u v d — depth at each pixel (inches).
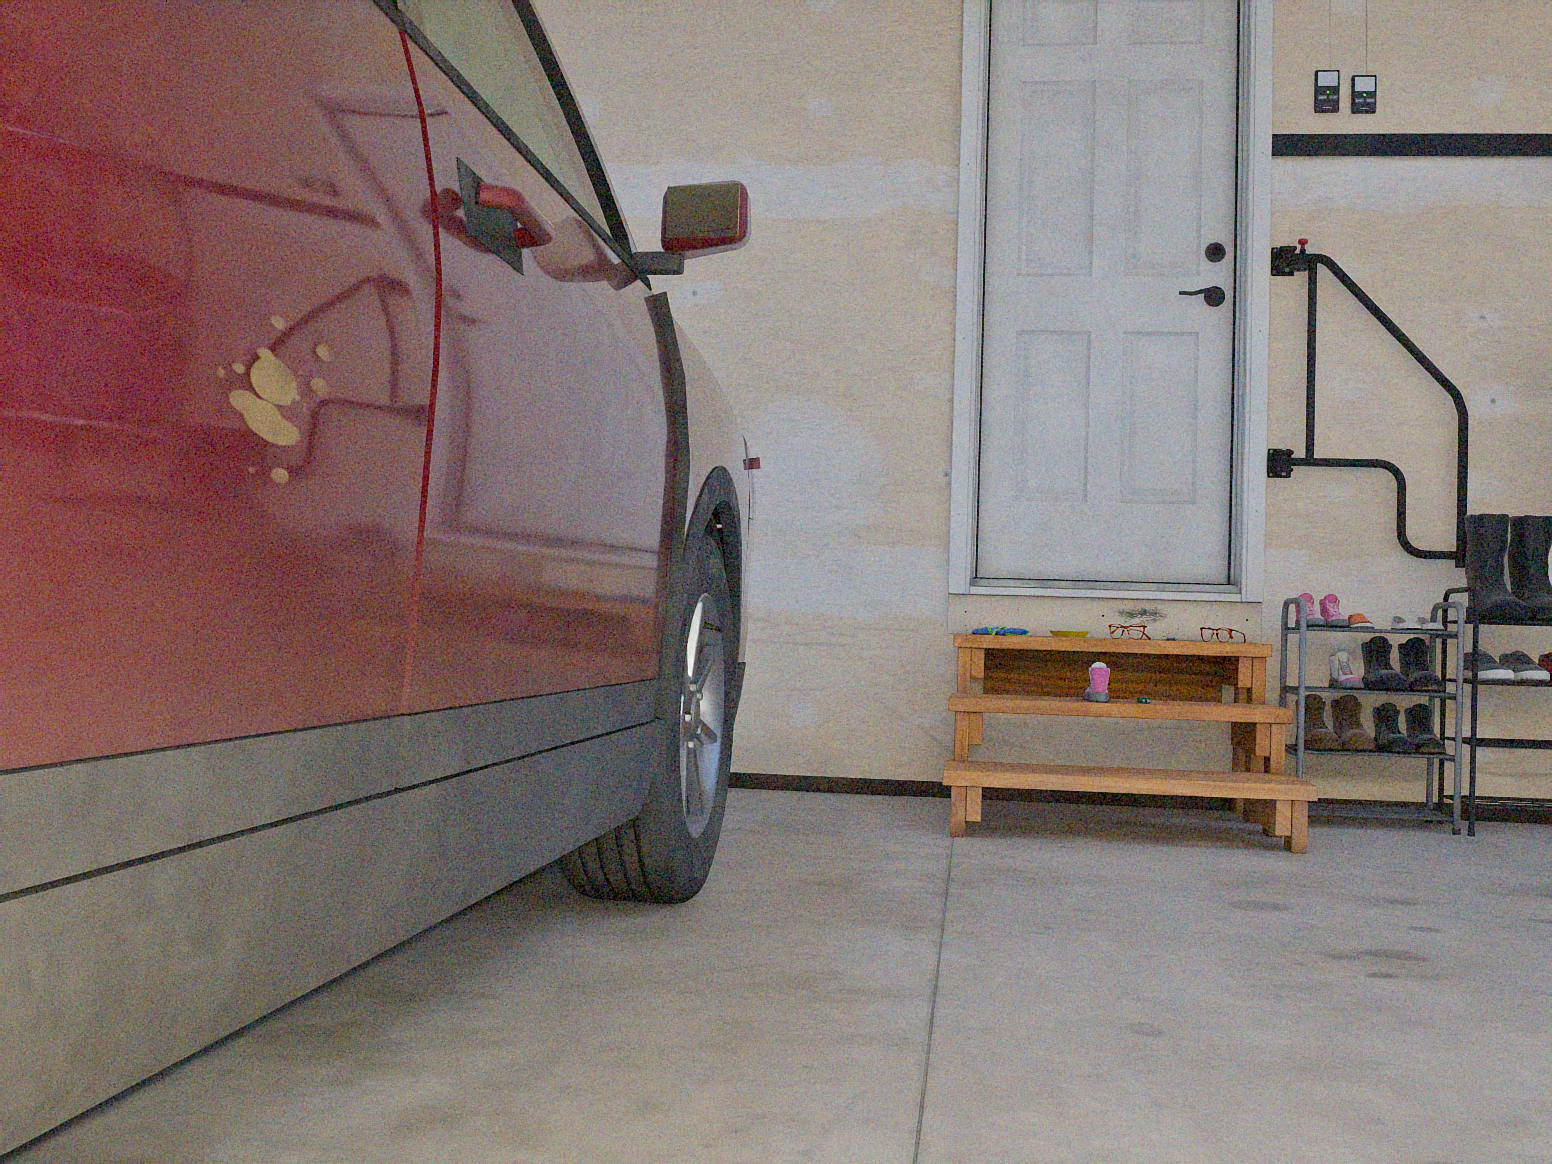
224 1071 63.77
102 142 30.80
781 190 184.79
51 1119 33.97
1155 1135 59.52
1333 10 176.21
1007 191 184.63
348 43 44.75
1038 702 155.20
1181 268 181.69
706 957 89.37
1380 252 174.56
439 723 53.04
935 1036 73.41
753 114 185.61
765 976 84.99
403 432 48.09
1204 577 179.78
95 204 30.64
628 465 78.40
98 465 31.54
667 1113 60.53
